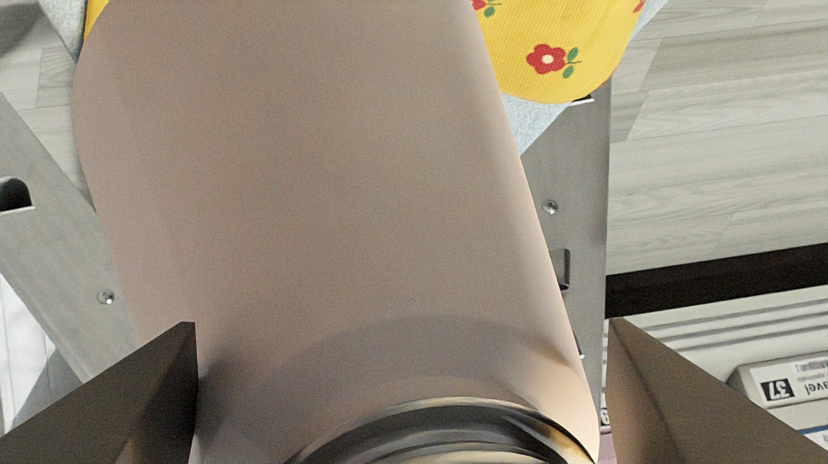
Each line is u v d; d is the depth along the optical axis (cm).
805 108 267.7
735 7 245.2
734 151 271.3
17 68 217.6
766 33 251.4
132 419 21.4
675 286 289.4
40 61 217.8
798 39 254.4
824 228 295.0
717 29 247.8
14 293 195.7
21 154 188.5
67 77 221.1
